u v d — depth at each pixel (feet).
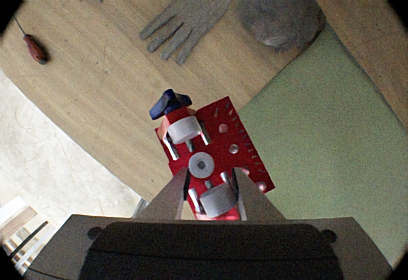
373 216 1.545
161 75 1.275
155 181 1.412
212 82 1.295
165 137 0.602
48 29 1.182
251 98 1.324
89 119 1.310
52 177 4.485
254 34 1.246
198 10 1.194
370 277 0.174
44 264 0.192
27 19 1.155
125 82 1.274
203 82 1.293
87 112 1.301
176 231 0.182
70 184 4.534
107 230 0.179
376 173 1.468
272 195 1.463
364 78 1.318
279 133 1.369
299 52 1.276
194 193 0.608
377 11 1.228
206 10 1.194
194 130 0.489
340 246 0.220
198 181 0.595
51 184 4.518
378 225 1.564
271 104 1.326
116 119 1.318
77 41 1.209
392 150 1.435
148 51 1.243
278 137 1.375
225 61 1.273
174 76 1.279
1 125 4.188
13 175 4.440
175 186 0.461
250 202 0.403
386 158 1.447
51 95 1.268
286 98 1.318
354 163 1.437
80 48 1.219
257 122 1.349
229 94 1.314
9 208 4.110
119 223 0.197
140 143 1.355
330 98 1.337
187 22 1.206
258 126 1.355
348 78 1.313
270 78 1.303
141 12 1.194
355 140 1.405
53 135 4.295
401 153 1.445
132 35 1.220
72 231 0.244
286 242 0.164
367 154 1.431
